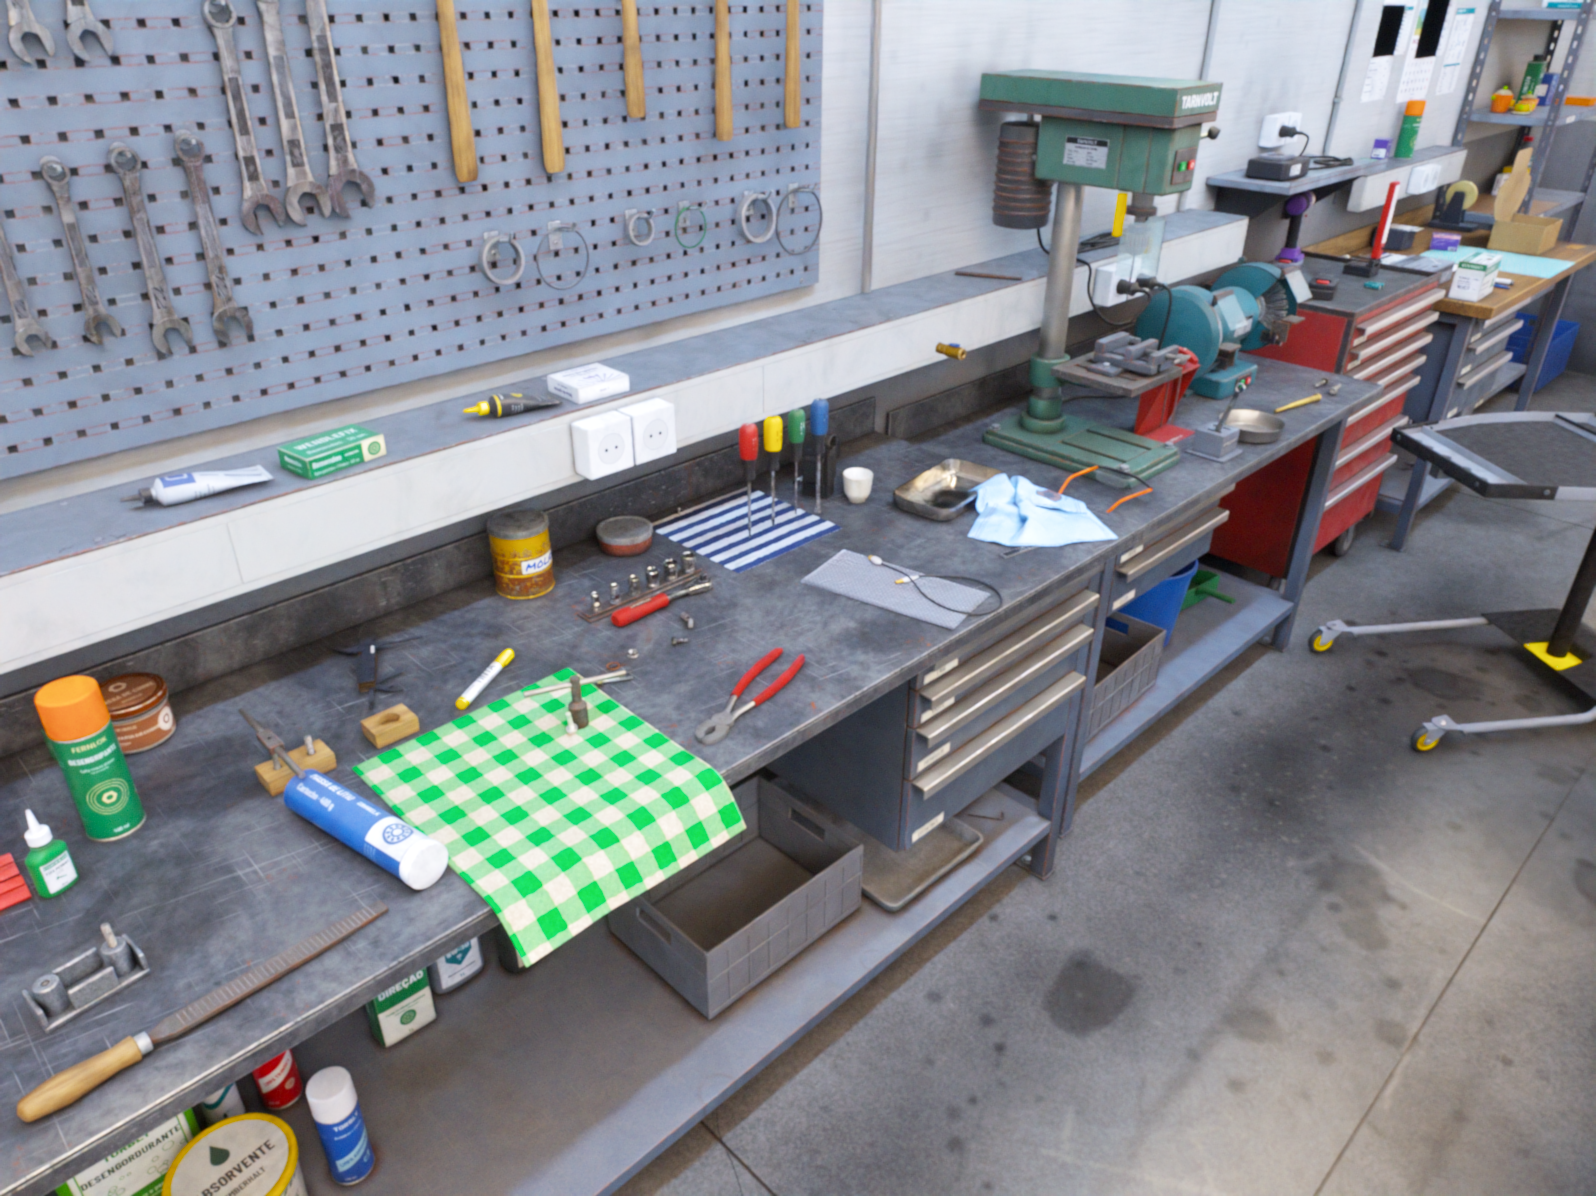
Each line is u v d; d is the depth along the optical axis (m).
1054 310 2.451
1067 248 2.384
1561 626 3.153
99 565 1.315
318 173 1.484
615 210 1.831
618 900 1.301
